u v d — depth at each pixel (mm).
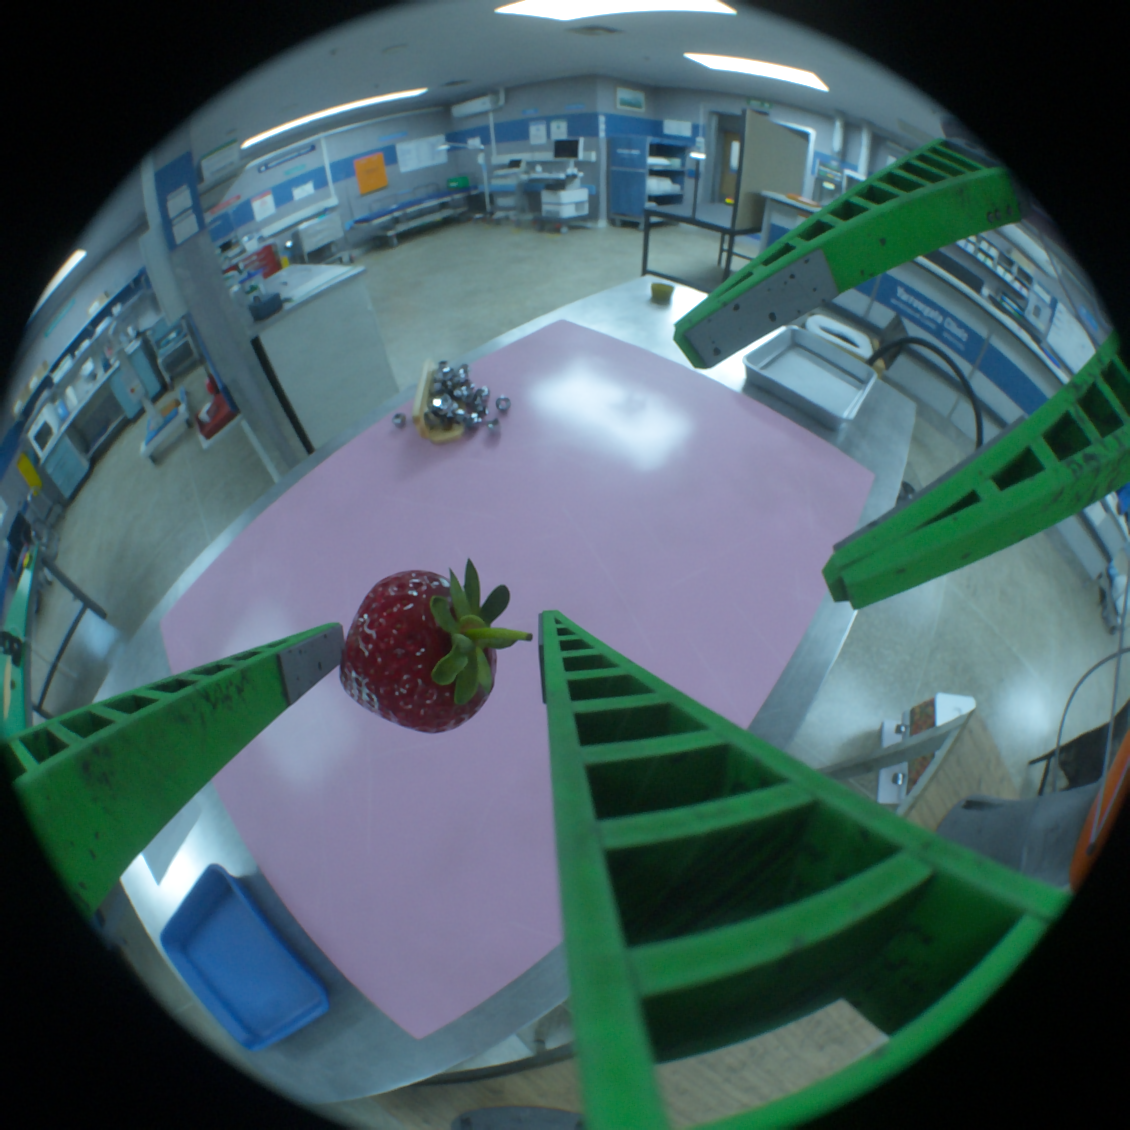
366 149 3182
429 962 260
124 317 1973
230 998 157
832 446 594
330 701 402
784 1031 230
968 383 789
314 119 1846
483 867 319
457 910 294
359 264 4123
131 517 1867
